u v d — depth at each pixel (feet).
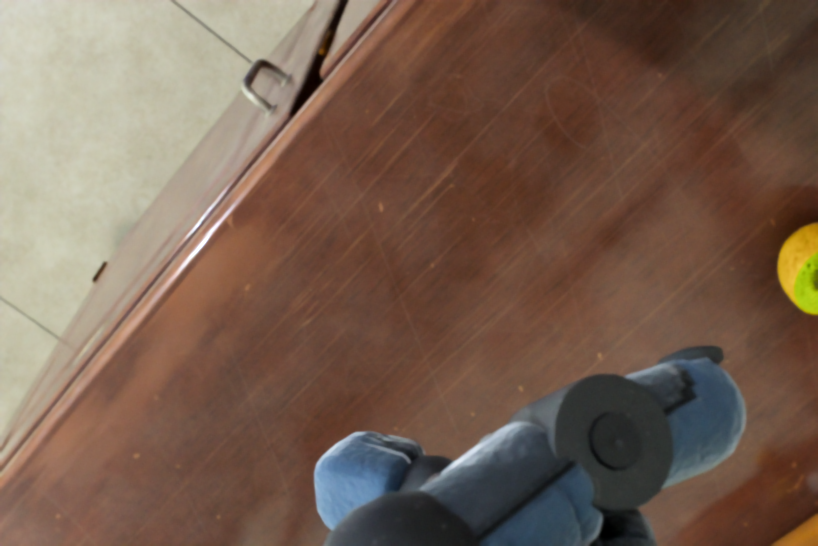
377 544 0.373
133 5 4.709
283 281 2.124
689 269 2.070
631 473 0.414
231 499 2.411
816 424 2.239
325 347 2.196
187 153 5.055
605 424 0.415
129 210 5.217
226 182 2.485
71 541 2.505
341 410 2.273
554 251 2.064
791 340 2.138
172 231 2.841
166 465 2.371
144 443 2.344
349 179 2.009
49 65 4.863
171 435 2.328
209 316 2.172
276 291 2.136
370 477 0.529
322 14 3.426
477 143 1.962
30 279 5.438
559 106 1.920
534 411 0.438
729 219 2.013
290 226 2.064
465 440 2.297
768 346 2.148
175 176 4.461
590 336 2.155
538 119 1.934
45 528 2.489
